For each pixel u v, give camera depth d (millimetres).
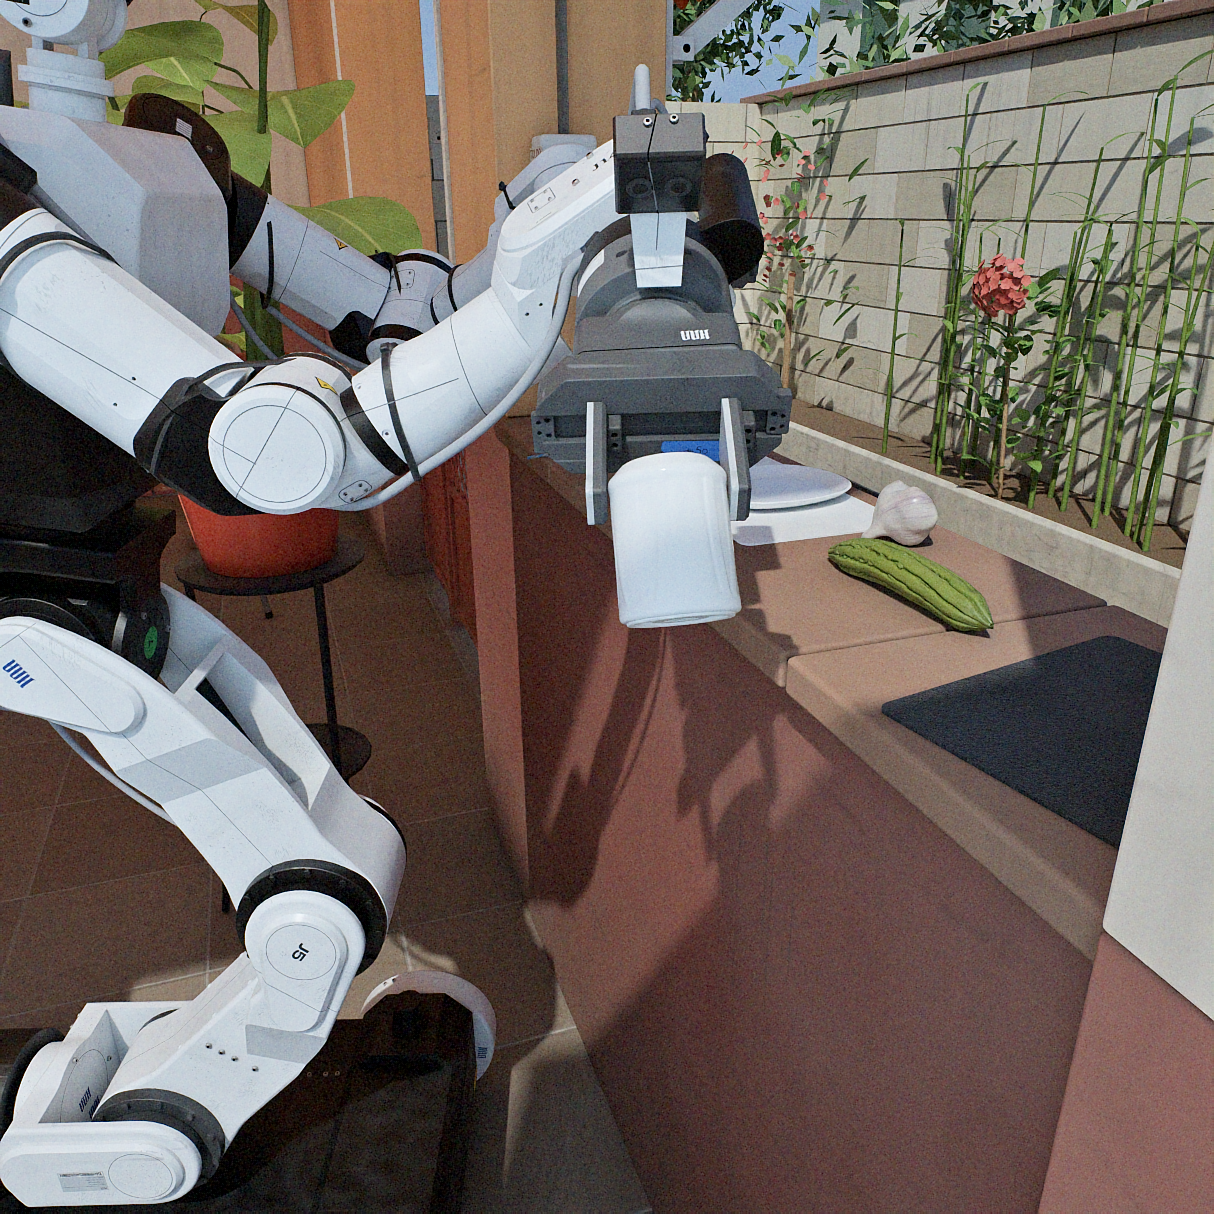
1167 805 383
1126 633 720
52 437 729
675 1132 1147
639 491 424
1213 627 353
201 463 596
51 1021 1600
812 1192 811
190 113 955
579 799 1367
